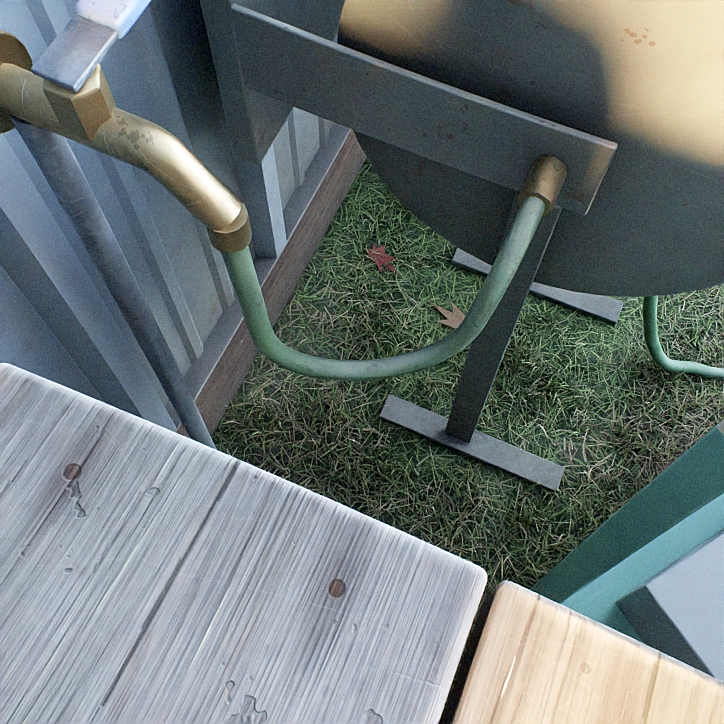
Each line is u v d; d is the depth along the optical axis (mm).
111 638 209
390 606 214
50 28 573
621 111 591
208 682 206
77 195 540
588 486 1159
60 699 204
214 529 221
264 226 1047
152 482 226
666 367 1211
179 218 856
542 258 772
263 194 987
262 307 583
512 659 211
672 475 494
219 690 205
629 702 208
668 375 1240
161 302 891
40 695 204
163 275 859
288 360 657
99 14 436
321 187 1221
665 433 1184
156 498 224
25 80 459
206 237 927
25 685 205
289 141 1073
